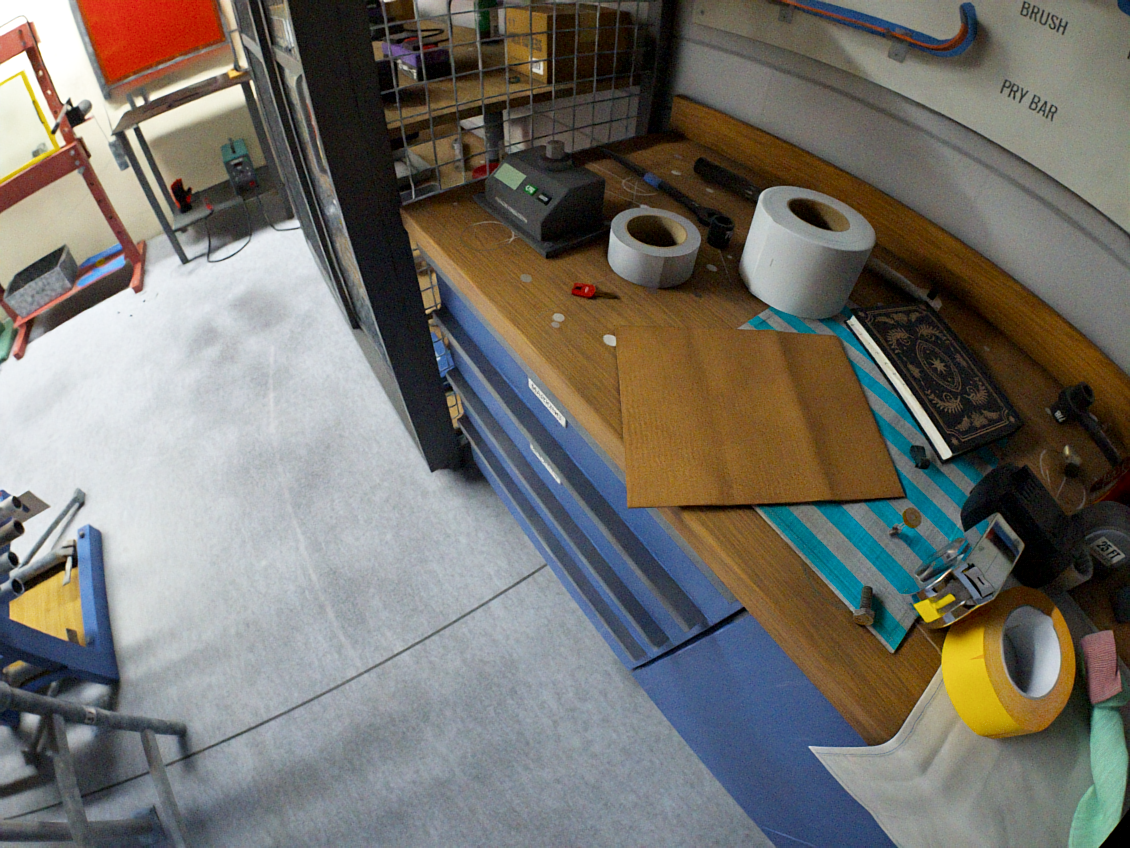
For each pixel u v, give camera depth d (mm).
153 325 1918
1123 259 324
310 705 959
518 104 794
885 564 324
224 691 955
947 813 185
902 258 625
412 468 1432
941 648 271
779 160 745
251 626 1083
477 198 699
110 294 2118
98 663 873
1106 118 271
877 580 316
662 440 415
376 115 626
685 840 746
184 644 1024
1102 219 335
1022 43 322
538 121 1341
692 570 490
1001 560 231
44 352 1824
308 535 1275
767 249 506
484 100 773
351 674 1022
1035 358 477
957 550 264
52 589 1027
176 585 1137
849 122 613
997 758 197
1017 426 379
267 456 1453
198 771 800
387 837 759
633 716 958
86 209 2092
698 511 374
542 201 596
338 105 584
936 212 556
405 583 1192
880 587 312
